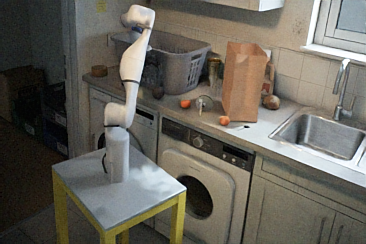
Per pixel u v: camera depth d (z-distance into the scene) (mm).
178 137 1898
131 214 1276
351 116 1872
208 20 2352
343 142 1876
